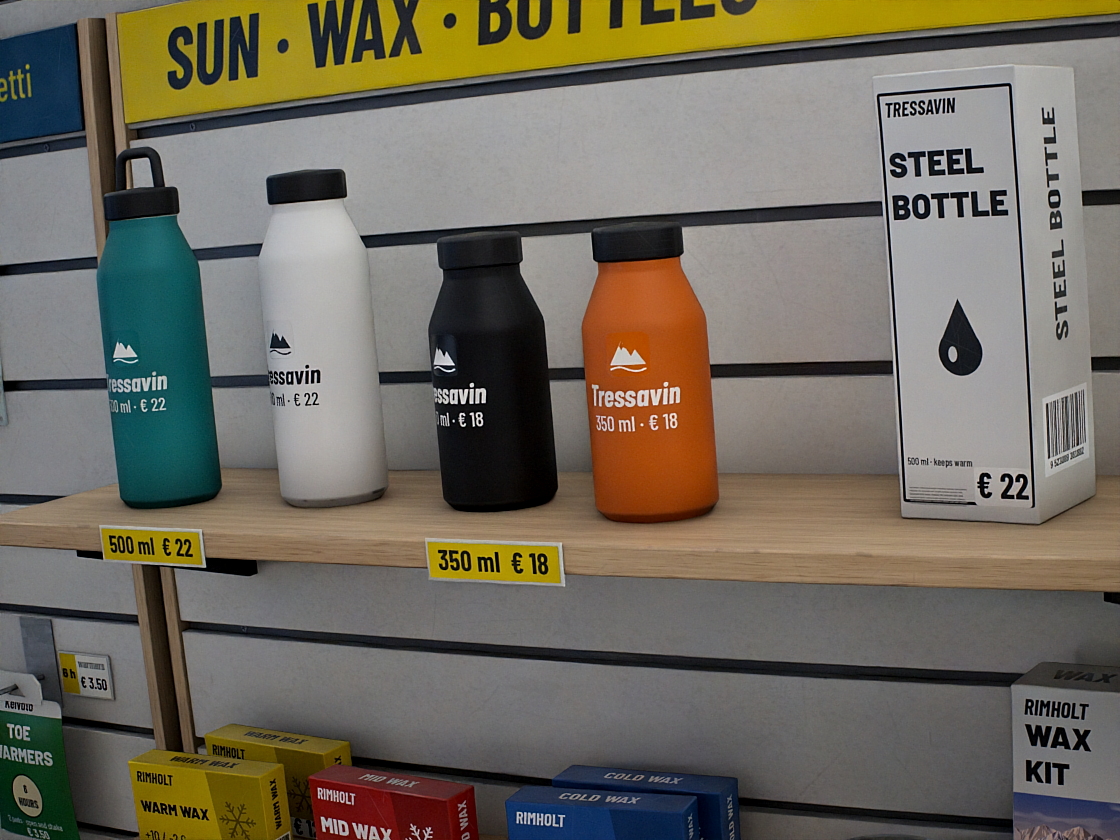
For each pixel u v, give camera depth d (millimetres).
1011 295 915
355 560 1057
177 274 1197
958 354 939
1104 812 987
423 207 1258
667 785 1173
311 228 1144
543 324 1110
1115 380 1039
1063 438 947
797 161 1117
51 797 1489
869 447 1123
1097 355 1042
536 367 1099
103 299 1200
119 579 1461
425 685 1322
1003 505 936
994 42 1054
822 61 1099
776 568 924
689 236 1162
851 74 1091
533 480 1100
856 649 1148
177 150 1361
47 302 1454
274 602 1381
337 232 1150
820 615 1157
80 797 1530
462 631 1298
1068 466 954
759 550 928
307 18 1276
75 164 1416
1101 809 988
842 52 1103
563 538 1001
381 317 1290
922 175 936
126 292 1188
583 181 1194
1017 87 896
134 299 1187
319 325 1144
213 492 1228
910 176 941
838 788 1169
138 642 1462
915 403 960
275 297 1149
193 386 1210
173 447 1203
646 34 1148
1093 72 1017
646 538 982
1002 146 905
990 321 925
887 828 1156
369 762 1374
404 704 1334
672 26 1139
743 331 1154
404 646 1337
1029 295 909
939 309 942
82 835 1537
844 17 1081
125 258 1189
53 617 1511
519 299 1095
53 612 1523
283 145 1310
